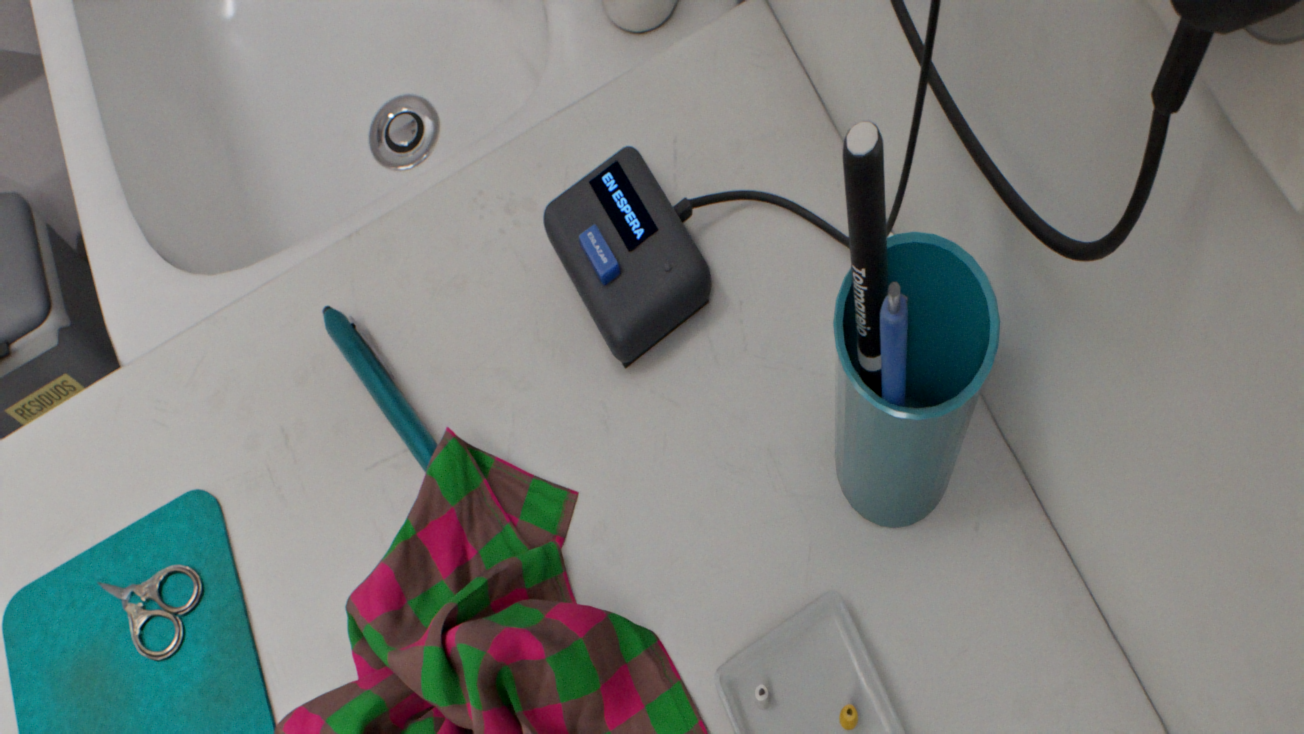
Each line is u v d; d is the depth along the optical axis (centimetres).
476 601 34.1
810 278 41.2
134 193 48.1
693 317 40.9
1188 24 18.2
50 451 40.2
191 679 36.9
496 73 64.9
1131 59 23.6
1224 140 21.7
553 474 39.1
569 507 38.5
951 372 35.6
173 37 62.2
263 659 37.3
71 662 37.2
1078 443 33.4
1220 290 23.7
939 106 33.7
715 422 39.5
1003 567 37.2
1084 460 33.5
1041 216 30.1
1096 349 30.0
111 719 36.5
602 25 48.1
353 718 31.4
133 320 44.3
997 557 37.4
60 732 36.5
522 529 38.1
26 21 109.2
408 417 38.6
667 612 37.2
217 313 41.8
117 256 45.3
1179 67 19.0
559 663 32.5
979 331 31.9
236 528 38.9
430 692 31.9
